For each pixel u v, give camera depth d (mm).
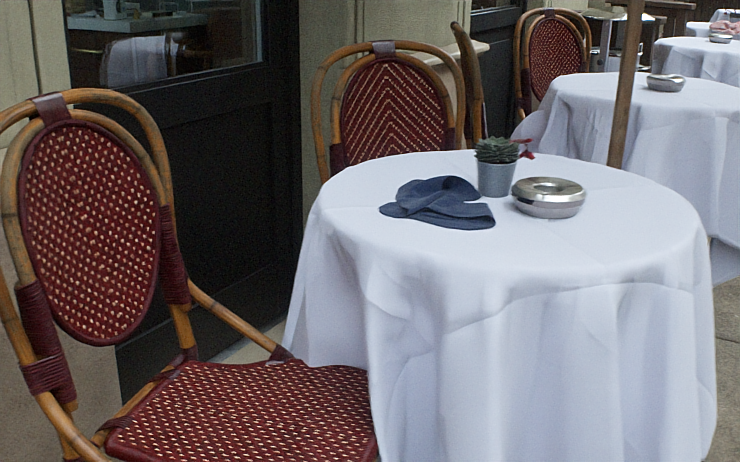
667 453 1042
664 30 4232
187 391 1185
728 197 2123
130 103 1165
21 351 934
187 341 1299
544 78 2800
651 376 1056
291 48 2154
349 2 2080
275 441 1070
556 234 1077
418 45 1724
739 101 2069
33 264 939
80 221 1066
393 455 1124
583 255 996
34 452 1395
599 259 984
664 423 1043
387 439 1097
